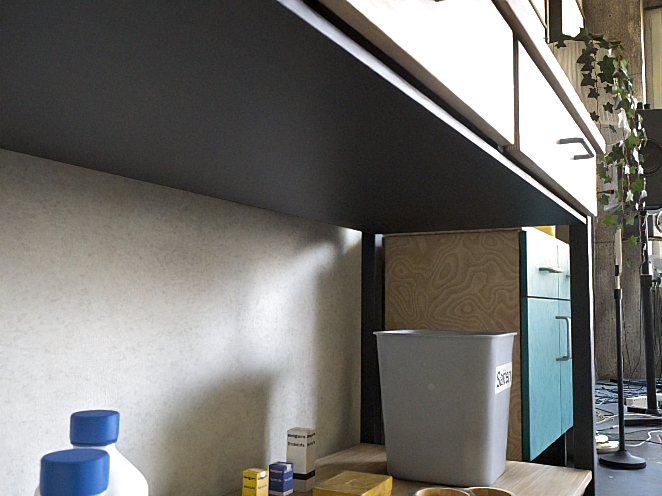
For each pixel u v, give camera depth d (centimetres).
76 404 95.1
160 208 111.3
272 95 57.1
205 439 119.1
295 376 145.8
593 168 137.7
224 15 41.5
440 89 59.6
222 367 124.0
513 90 83.1
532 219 134.3
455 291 170.7
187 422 115.2
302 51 47.2
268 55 48.0
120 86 55.2
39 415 89.8
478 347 120.6
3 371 85.4
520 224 142.4
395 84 54.3
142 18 42.0
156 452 108.5
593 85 245.4
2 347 85.4
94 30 44.0
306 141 72.9
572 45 256.8
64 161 84.3
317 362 154.2
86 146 76.2
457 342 121.9
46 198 92.0
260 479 107.2
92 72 51.9
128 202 105.1
